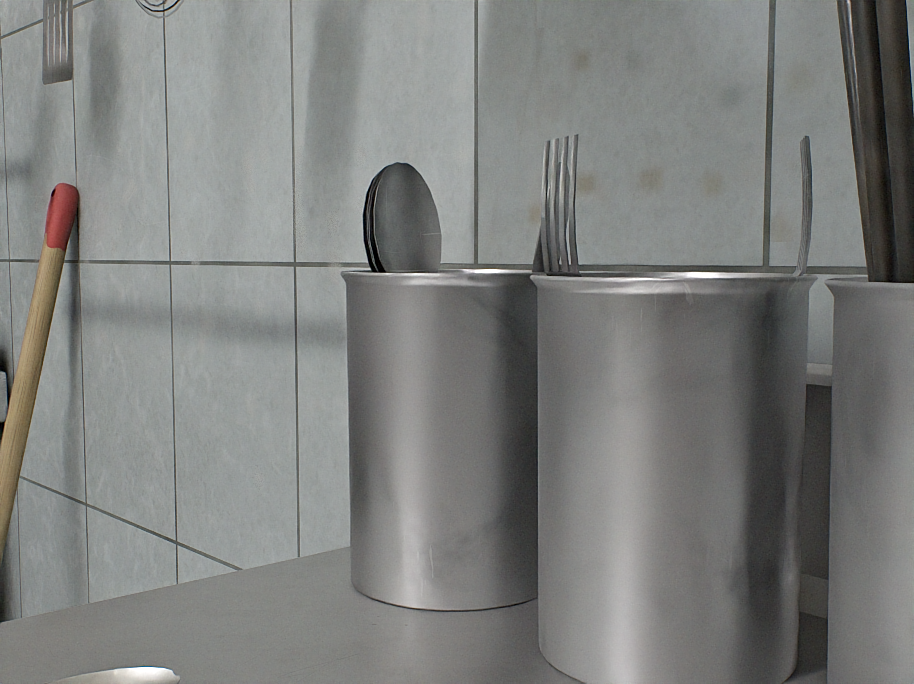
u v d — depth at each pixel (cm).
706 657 36.0
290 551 83.3
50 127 114.3
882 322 28.8
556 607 38.5
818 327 48.7
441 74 67.0
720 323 35.0
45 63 101.0
